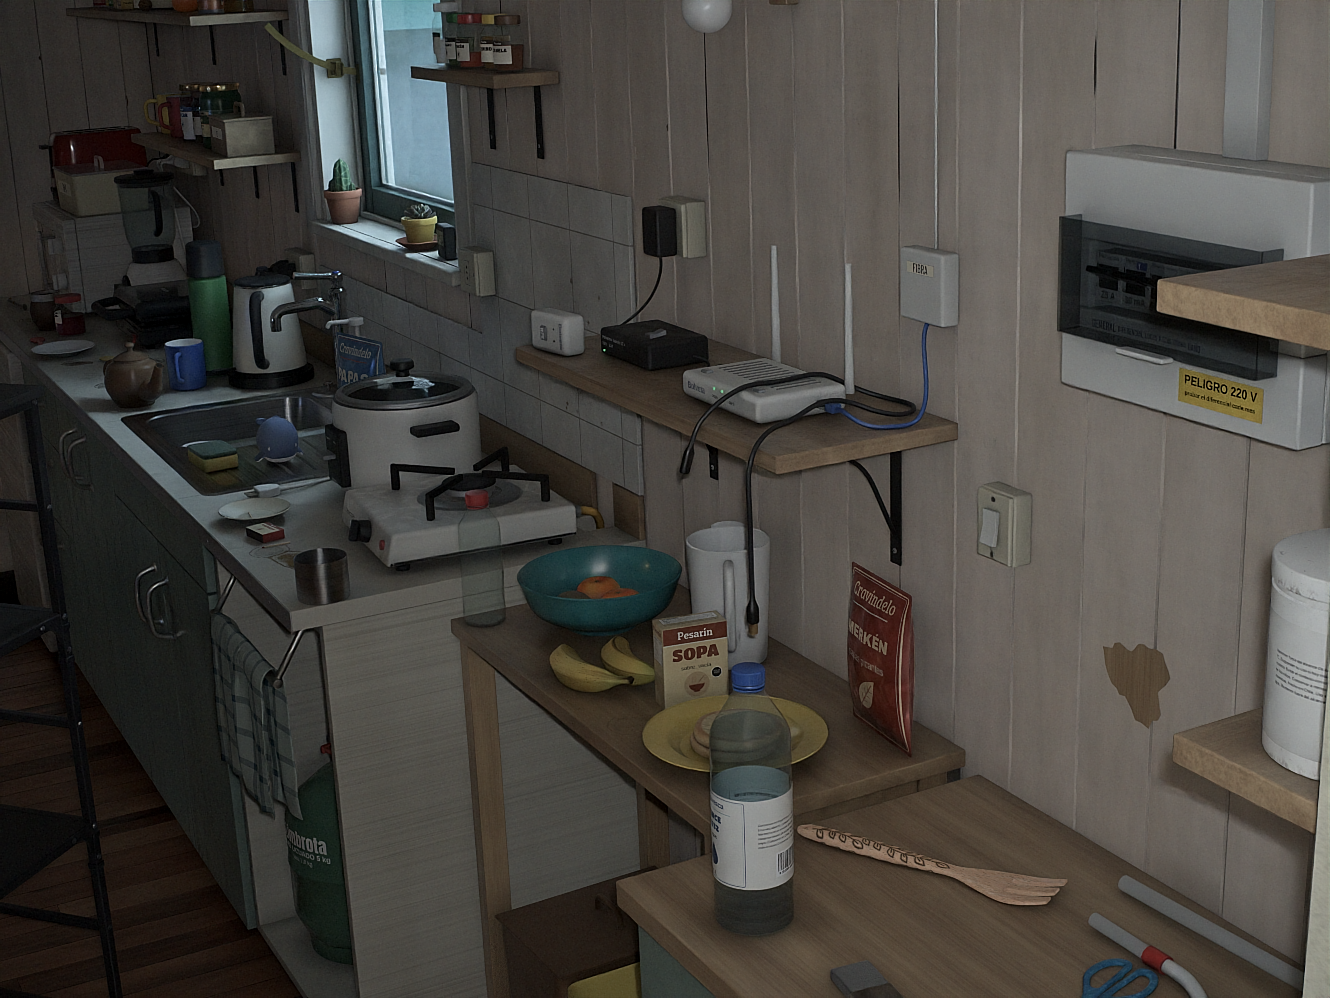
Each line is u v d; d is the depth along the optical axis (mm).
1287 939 1744
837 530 2340
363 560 2784
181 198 5064
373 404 2991
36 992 3327
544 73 2810
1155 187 1610
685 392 2217
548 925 2706
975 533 2080
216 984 3337
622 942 2653
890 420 2089
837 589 2364
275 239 4325
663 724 2221
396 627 2664
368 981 2783
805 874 1935
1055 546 1957
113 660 4117
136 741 4033
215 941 3483
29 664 4886
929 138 2029
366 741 2685
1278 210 1490
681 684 2296
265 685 2707
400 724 2705
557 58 2823
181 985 3338
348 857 2716
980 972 1740
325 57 3871
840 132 2182
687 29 2457
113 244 4716
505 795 2820
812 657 2449
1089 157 1679
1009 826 2020
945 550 2137
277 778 2751
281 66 4062
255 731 2686
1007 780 2105
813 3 2184
